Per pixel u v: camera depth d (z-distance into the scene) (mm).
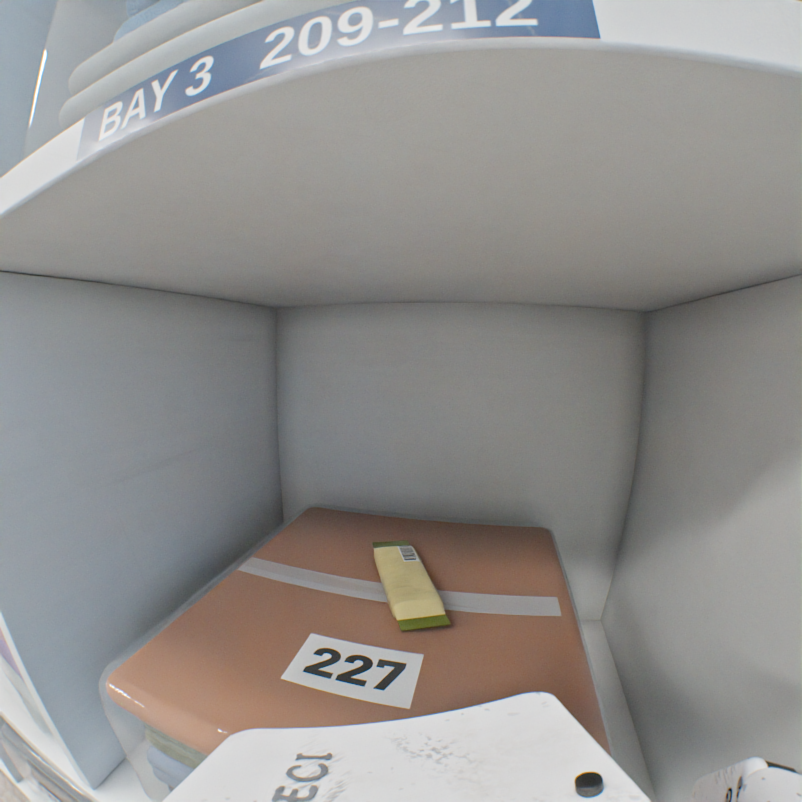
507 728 58
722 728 142
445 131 79
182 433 324
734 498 193
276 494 497
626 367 386
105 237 135
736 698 140
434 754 54
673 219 112
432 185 114
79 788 168
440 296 379
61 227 112
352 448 477
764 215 88
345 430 476
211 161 88
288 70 56
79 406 214
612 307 366
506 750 50
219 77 59
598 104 59
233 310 391
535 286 291
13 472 163
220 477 381
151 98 64
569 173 94
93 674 197
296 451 497
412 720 70
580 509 417
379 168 102
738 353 199
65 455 202
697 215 103
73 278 199
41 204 89
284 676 179
